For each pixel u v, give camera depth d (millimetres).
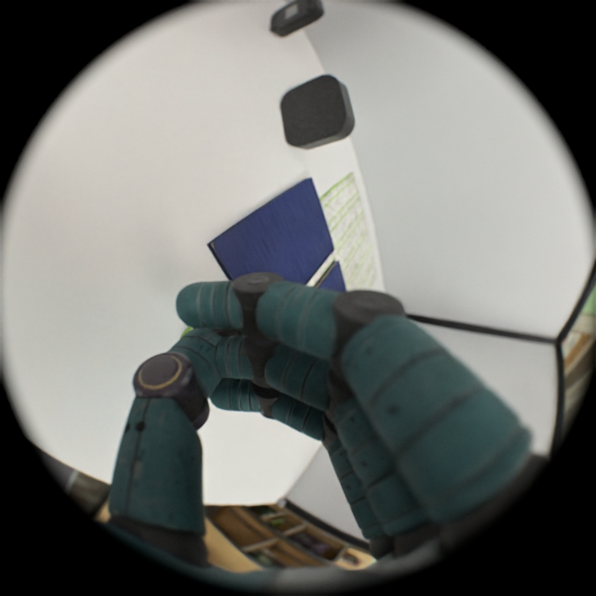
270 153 243
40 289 81
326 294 86
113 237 129
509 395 344
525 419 267
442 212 402
